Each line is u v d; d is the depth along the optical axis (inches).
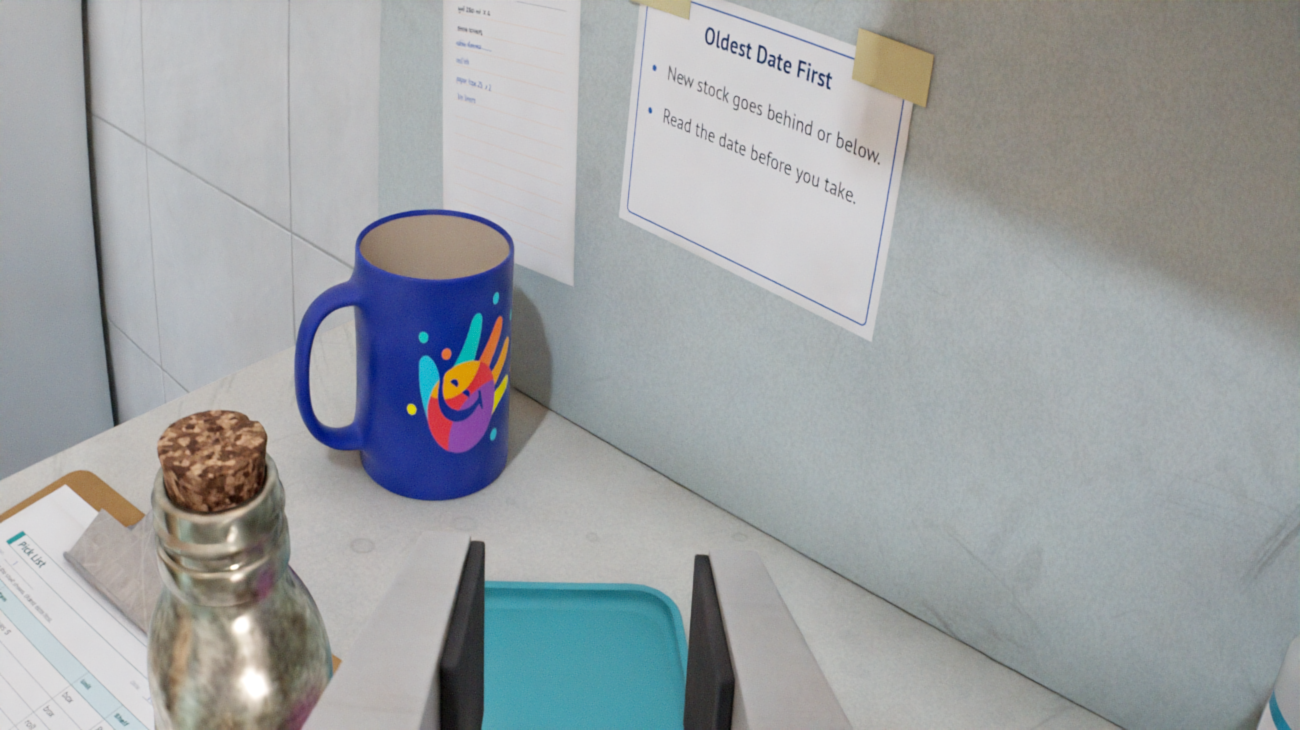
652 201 21.53
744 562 5.71
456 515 21.28
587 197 22.62
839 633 19.51
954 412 18.52
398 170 26.27
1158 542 16.57
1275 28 13.56
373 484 21.79
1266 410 14.93
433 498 21.50
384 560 19.87
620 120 21.59
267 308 33.18
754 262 20.37
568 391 24.34
